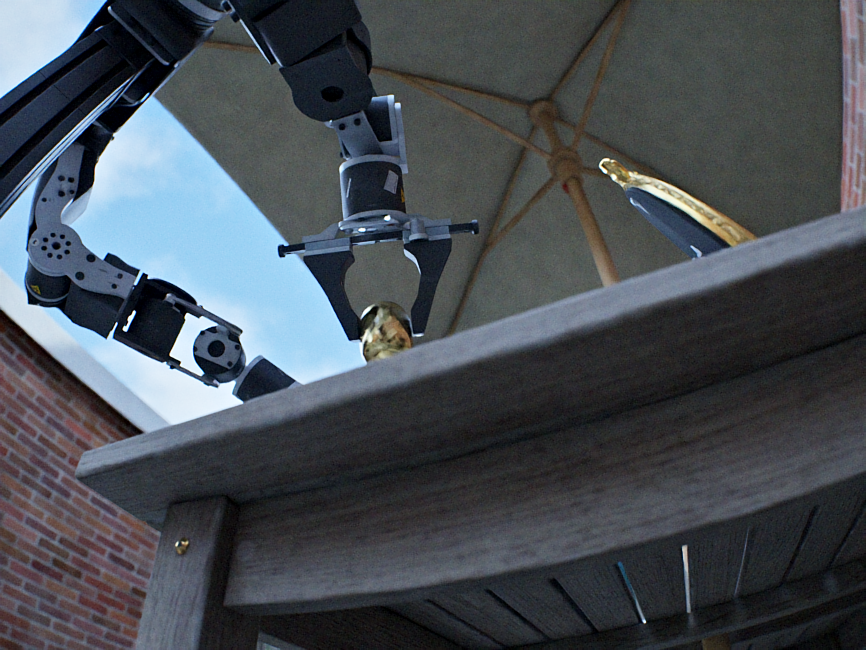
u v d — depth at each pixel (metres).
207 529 0.310
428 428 0.274
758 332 0.227
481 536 0.255
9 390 2.351
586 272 1.869
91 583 2.456
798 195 1.488
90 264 0.497
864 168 1.981
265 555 0.300
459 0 1.219
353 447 0.286
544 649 0.630
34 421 2.452
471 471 0.282
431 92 1.469
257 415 0.278
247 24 0.329
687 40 1.289
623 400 0.260
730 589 0.530
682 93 1.429
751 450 0.222
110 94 0.411
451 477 0.285
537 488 0.260
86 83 0.389
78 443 2.693
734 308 0.216
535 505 0.254
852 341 0.228
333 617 0.414
